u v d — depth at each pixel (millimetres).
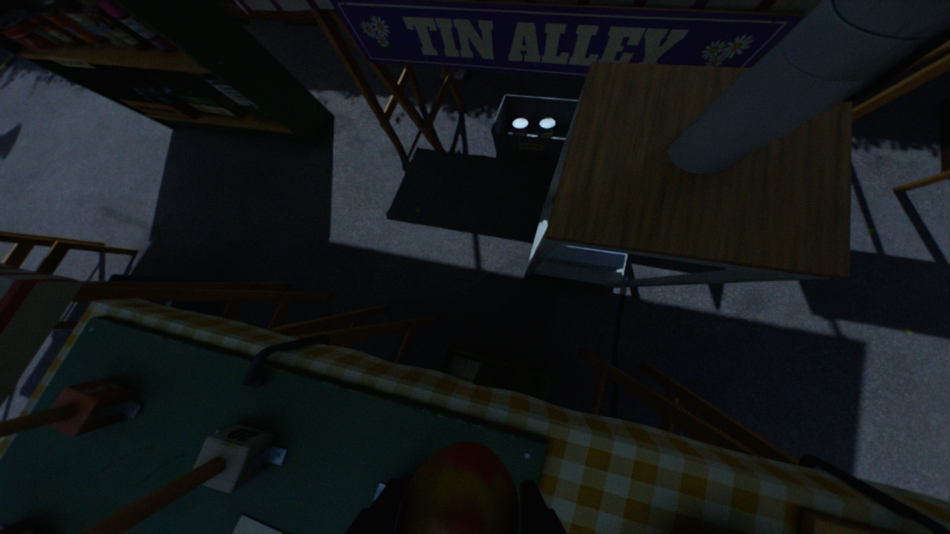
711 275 439
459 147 1205
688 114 337
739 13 412
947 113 991
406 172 1204
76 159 1453
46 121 1555
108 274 1247
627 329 947
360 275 1108
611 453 247
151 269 1228
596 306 977
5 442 316
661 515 233
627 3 436
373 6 516
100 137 1473
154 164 1382
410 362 1001
